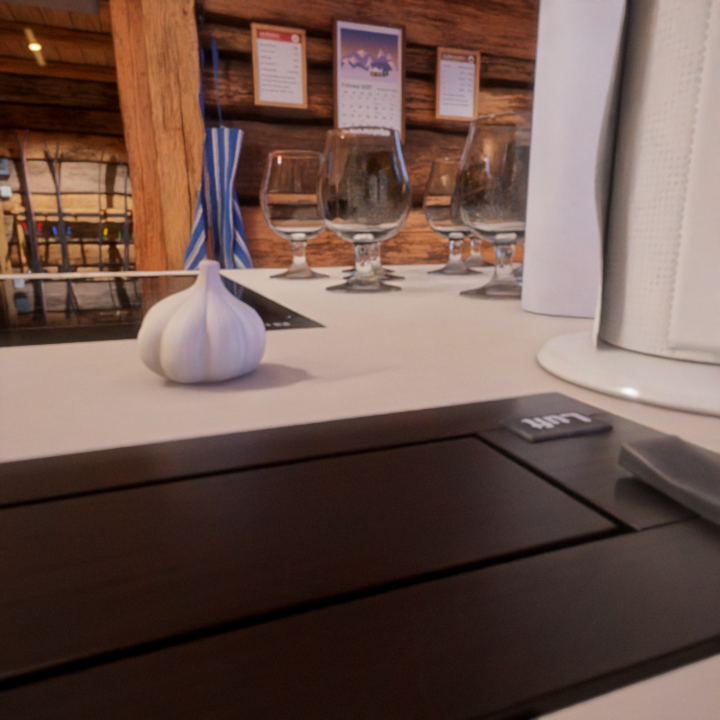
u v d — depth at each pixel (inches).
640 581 3.88
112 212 203.67
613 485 5.32
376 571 3.99
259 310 17.19
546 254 15.73
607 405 7.78
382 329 13.86
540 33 15.38
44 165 197.30
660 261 8.34
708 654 3.35
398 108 81.32
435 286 24.62
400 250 86.60
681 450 5.47
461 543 4.34
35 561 4.15
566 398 8.06
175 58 68.55
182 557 4.17
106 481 5.44
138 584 3.86
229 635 3.37
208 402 7.97
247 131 75.25
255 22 74.17
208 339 8.44
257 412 7.52
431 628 3.42
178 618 3.52
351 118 79.19
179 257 73.22
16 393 8.46
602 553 4.21
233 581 3.88
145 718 2.81
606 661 3.17
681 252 8.03
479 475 5.54
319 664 3.14
